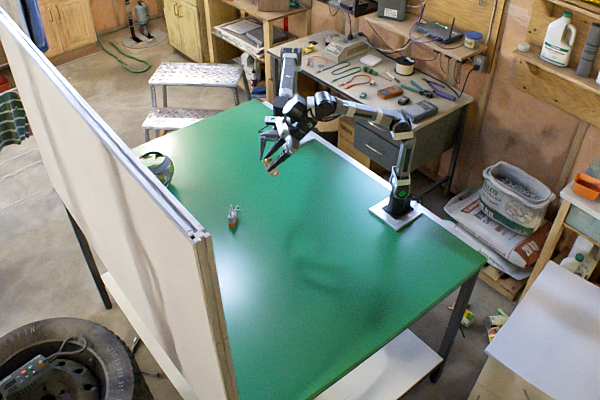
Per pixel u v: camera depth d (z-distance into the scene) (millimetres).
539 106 2670
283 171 2252
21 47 1426
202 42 4536
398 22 2928
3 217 3328
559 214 2253
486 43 2719
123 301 2528
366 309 1702
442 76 3128
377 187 2167
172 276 1031
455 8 2795
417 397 2374
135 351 2574
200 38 4502
